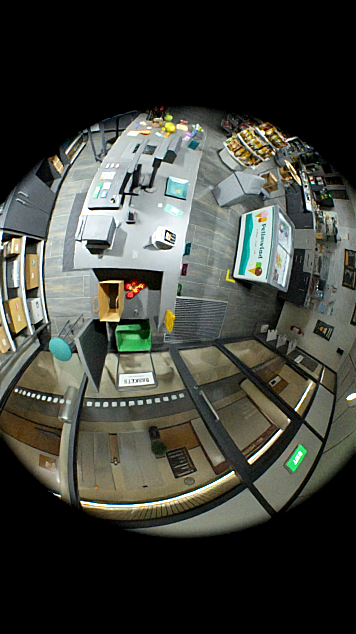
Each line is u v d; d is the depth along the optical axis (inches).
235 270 73.95
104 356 50.38
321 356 74.01
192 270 68.37
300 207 53.43
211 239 64.05
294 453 13.83
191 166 16.86
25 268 19.53
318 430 17.77
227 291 83.91
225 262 73.98
